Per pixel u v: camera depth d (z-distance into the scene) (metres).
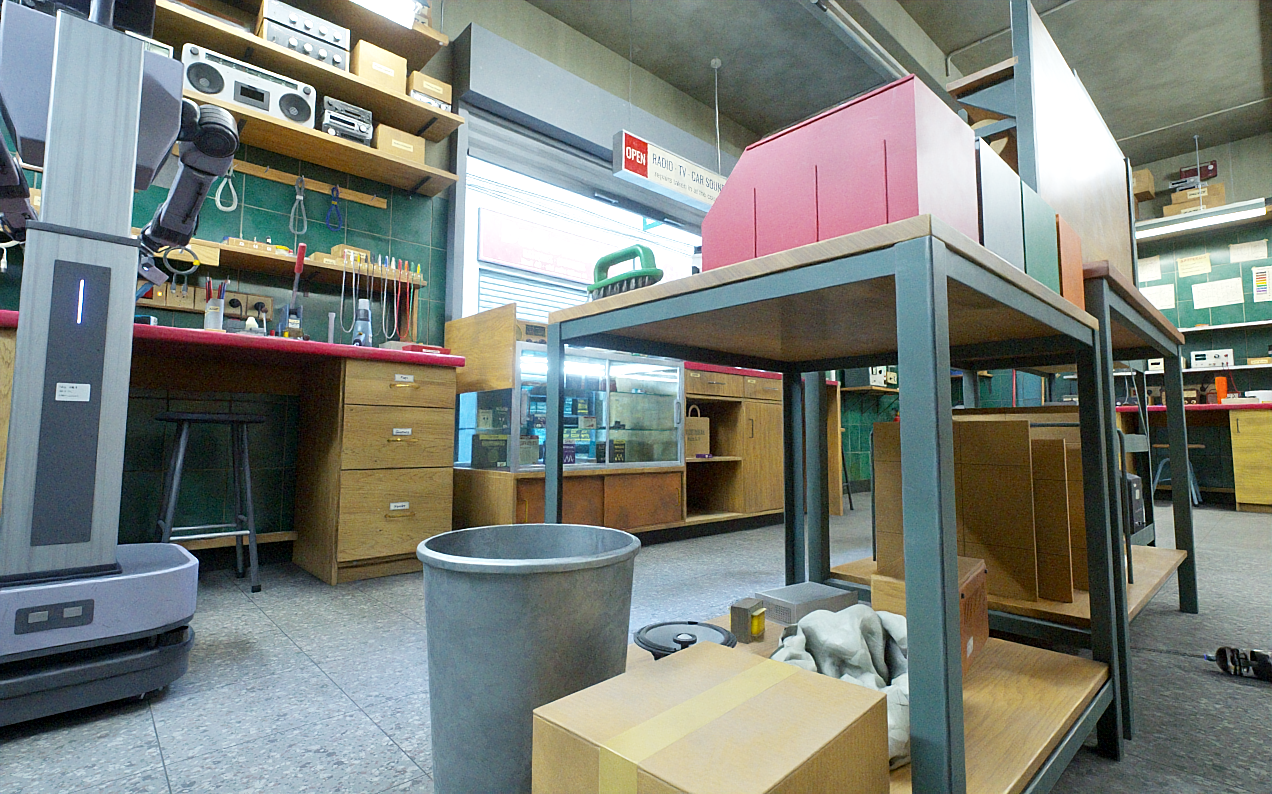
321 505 2.232
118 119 1.202
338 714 1.129
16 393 1.070
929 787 0.533
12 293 1.990
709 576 2.267
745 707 0.502
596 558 0.634
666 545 2.912
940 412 0.551
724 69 4.098
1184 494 1.848
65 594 1.064
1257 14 3.541
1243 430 4.436
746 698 0.519
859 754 0.485
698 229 4.280
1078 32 3.706
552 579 0.615
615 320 0.898
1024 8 1.228
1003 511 1.294
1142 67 4.051
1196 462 5.098
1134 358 1.960
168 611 1.176
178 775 0.924
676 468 2.995
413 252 2.927
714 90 4.347
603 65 3.849
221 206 2.375
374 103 2.682
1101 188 1.702
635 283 0.923
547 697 0.614
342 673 1.324
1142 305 1.353
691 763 0.416
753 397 3.474
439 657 0.642
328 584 2.114
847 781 0.467
